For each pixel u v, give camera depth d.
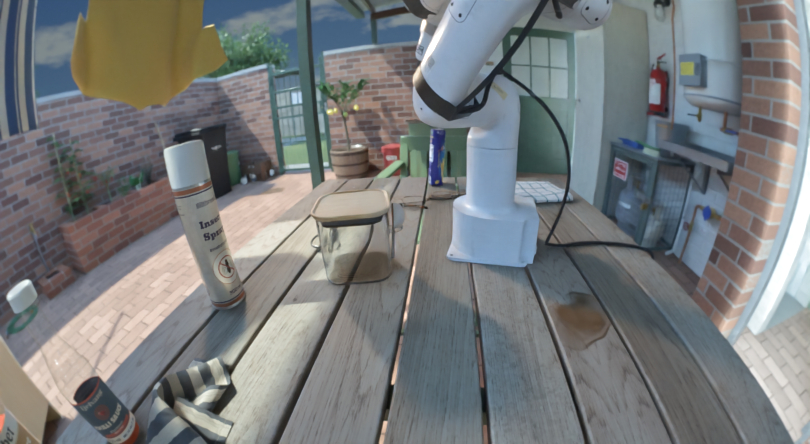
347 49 3.597
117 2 0.378
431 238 0.529
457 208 0.454
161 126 2.951
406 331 0.315
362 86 3.532
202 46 0.747
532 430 0.184
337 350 0.290
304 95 1.710
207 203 0.306
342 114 3.665
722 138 1.026
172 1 0.577
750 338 0.689
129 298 1.410
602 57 1.748
